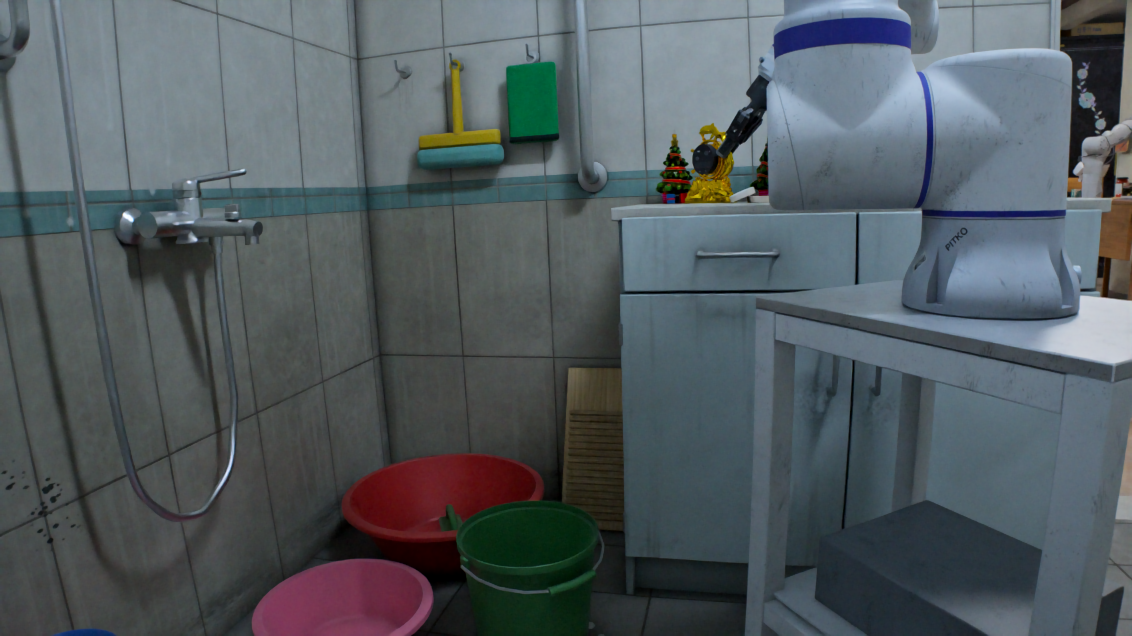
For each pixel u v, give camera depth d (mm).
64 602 908
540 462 1807
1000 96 642
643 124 1579
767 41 1472
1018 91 634
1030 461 1081
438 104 1697
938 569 793
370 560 1332
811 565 1217
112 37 991
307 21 1507
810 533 1206
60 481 913
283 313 1451
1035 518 1095
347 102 1690
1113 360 485
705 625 1224
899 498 1060
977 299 672
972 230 682
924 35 1029
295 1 1458
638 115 1578
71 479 931
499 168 1688
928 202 721
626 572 1338
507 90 1608
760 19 1467
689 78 1532
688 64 1527
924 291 726
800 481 1194
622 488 1629
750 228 1138
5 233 834
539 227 1689
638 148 1592
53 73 895
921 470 1036
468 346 1798
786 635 901
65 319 927
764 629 956
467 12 1634
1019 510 1100
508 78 1600
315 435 1565
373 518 1581
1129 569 1247
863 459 1158
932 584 762
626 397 1250
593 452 1665
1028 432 1074
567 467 1669
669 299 1196
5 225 834
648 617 1263
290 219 1472
